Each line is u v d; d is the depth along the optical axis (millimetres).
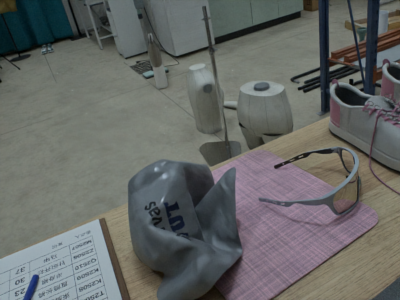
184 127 2741
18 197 2331
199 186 614
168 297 467
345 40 3744
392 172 625
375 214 547
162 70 3472
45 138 3033
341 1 5185
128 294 504
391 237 510
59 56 5483
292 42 4006
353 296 445
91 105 3489
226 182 566
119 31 4494
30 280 556
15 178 2548
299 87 2914
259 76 3336
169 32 4140
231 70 3605
